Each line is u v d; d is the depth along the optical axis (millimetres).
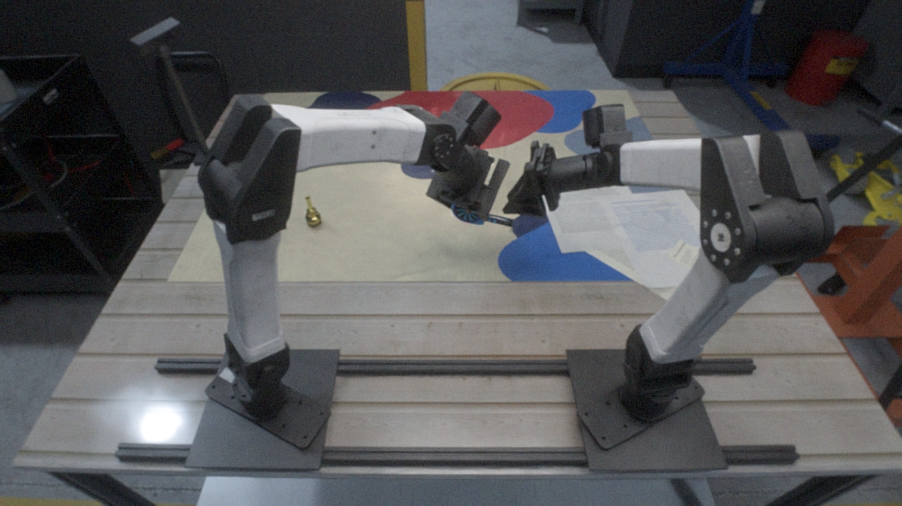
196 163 1194
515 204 808
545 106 1375
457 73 3315
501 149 1227
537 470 676
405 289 911
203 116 1836
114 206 1981
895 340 1595
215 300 899
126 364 804
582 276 926
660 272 927
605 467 652
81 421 734
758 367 783
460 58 3481
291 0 1523
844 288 1943
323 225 1037
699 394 713
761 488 1414
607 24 3343
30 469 697
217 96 1774
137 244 1889
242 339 583
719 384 763
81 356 816
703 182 445
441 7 4210
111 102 1792
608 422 686
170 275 943
